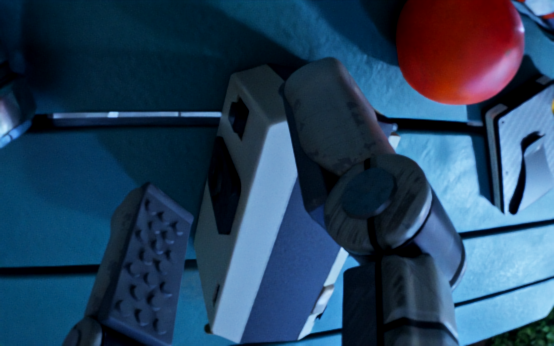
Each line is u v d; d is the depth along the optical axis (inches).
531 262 12.53
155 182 6.74
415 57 5.57
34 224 6.43
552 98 7.70
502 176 8.53
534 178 8.68
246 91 5.19
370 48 6.55
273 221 4.89
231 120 5.24
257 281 5.38
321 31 6.16
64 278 7.24
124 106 5.88
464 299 12.22
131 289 2.54
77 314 7.82
